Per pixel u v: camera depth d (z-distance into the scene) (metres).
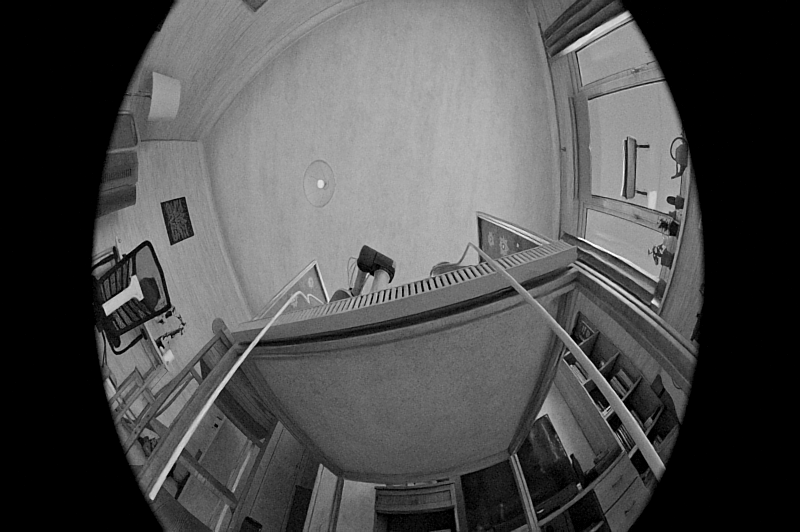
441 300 0.271
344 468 0.680
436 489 0.749
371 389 0.394
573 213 1.321
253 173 1.578
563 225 1.513
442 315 0.275
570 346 0.082
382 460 0.584
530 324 0.317
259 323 0.343
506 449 0.580
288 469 1.562
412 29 1.073
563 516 0.375
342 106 1.382
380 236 1.838
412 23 1.045
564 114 1.032
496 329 0.321
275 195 1.686
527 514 0.317
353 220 1.787
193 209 1.323
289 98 1.308
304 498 1.301
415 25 1.053
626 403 0.516
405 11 0.990
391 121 1.439
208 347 0.455
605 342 0.907
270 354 0.335
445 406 0.415
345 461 0.628
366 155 1.559
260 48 0.905
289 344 0.314
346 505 0.912
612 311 0.146
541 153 1.396
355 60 1.207
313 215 1.773
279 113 1.358
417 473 0.638
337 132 1.475
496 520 0.537
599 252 0.952
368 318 0.288
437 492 0.736
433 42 1.117
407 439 0.493
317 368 0.381
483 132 1.415
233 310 1.996
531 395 0.420
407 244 1.858
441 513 0.763
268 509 0.990
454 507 0.640
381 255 0.713
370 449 0.542
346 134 1.484
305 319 0.298
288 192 1.679
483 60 1.133
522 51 1.004
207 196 1.564
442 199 1.682
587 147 0.906
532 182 1.527
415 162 1.571
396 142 1.510
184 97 0.592
